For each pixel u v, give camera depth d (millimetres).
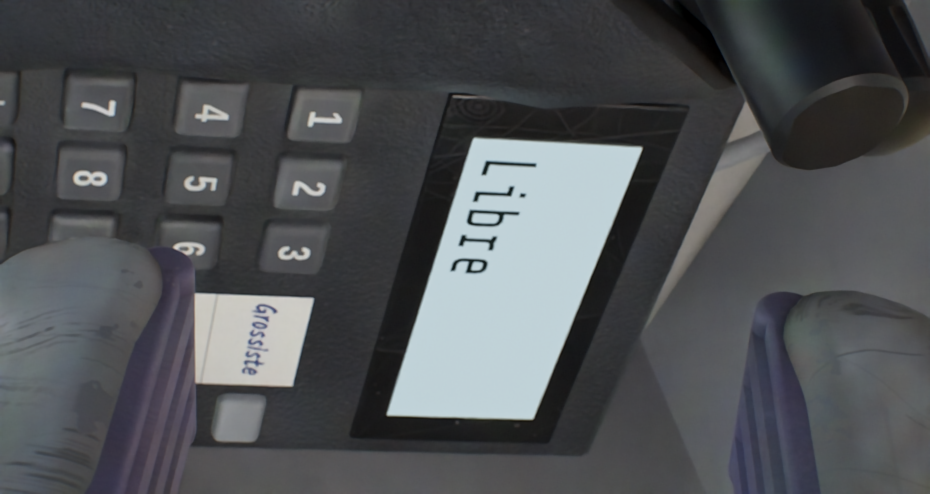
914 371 147
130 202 463
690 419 702
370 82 408
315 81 406
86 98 432
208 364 512
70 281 148
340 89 439
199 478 632
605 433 695
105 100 433
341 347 512
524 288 498
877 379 145
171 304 149
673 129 459
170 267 152
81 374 141
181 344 150
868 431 141
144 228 471
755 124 603
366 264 488
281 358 512
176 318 151
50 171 453
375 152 458
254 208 469
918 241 604
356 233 479
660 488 690
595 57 413
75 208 463
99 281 148
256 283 490
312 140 449
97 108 435
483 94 417
